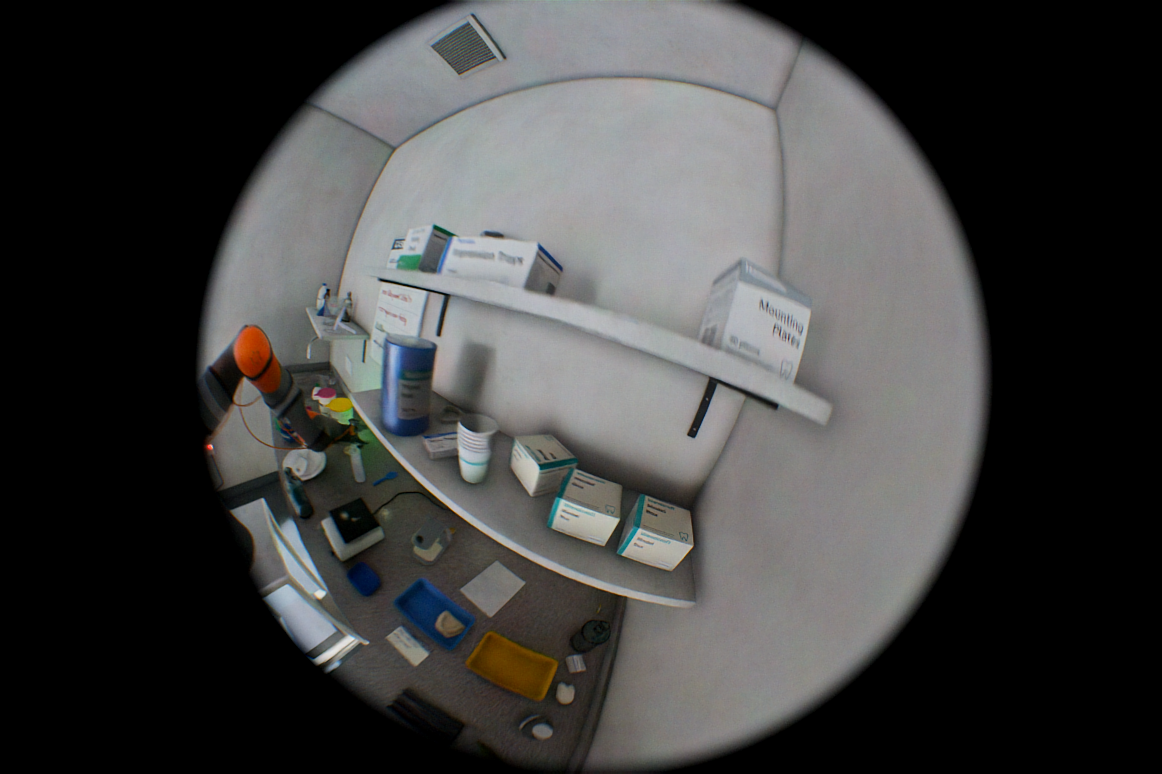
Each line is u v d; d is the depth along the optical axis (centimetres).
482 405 58.2
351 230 78.1
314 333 77.9
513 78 36.3
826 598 5.7
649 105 36.7
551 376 52.4
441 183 56.8
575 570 25.1
